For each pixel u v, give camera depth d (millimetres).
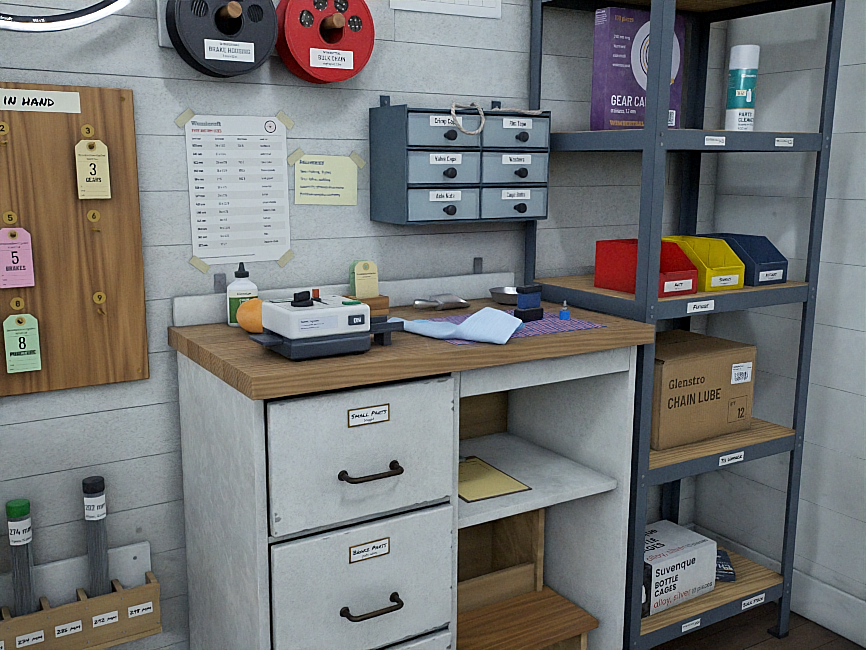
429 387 1536
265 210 1810
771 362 2417
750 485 2516
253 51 1643
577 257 2289
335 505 1473
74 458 1690
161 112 1671
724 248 2072
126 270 1666
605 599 1954
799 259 2313
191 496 1746
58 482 1682
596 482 1866
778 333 2389
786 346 2371
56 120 1561
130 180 1643
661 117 1765
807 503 2362
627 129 1835
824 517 2322
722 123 2483
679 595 2130
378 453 1502
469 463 1967
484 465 1955
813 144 2036
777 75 2320
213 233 1759
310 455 1432
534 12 2053
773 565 2460
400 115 1785
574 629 1887
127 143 1630
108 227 1636
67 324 1626
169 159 1693
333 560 1489
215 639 1687
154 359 1740
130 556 1763
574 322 1806
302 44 1692
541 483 1858
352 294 1899
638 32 1978
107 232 1637
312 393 1869
